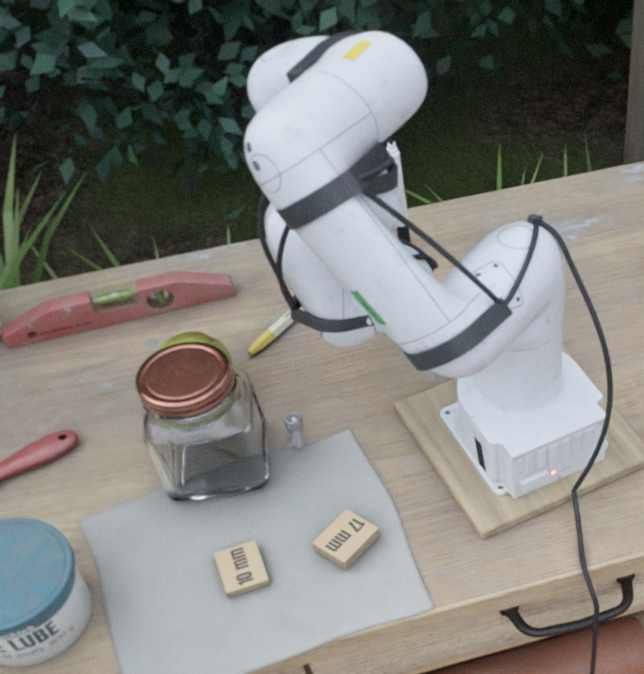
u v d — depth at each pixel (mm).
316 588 1118
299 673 1204
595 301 1367
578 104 3012
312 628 1090
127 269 1395
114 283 1380
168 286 1321
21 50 3144
